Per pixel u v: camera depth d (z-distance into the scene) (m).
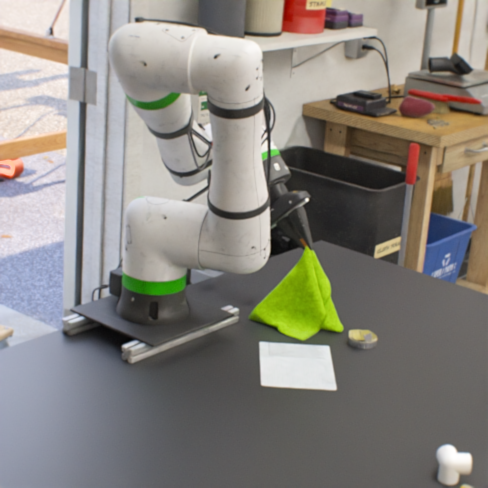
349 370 2.398
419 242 3.947
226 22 3.332
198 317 2.512
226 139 2.221
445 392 2.331
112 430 2.088
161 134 2.401
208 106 2.208
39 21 11.014
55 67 8.978
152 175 3.550
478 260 4.442
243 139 2.219
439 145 3.750
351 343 2.514
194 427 2.120
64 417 2.121
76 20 3.425
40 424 2.090
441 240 4.138
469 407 2.276
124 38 2.172
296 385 2.313
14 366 2.305
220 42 2.149
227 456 2.029
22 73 8.676
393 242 3.775
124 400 2.201
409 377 2.386
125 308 2.471
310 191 3.762
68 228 3.638
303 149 4.055
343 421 2.183
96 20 3.377
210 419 2.153
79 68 3.461
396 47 4.443
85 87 3.463
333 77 4.167
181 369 2.346
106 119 3.437
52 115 7.489
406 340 2.565
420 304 2.776
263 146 2.565
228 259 2.374
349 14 3.767
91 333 2.482
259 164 2.284
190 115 2.409
